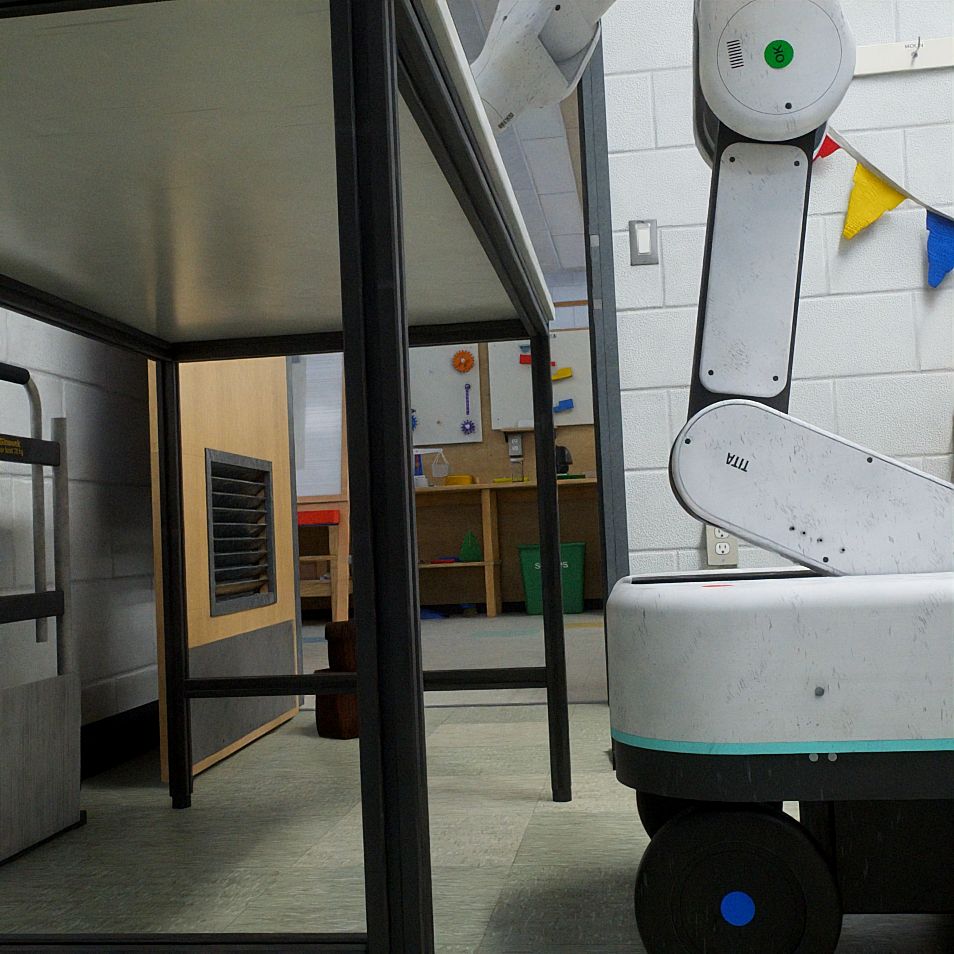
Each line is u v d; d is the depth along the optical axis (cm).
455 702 321.2
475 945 129.2
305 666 434.8
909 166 293.6
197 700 232.1
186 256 147.7
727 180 129.4
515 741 256.0
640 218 302.5
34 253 142.9
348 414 66.3
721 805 108.9
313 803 203.8
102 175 114.6
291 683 203.0
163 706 224.0
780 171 128.7
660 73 303.3
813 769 106.3
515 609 688.6
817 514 122.7
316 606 704.9
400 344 66.6
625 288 302.2
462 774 222.9
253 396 280.8
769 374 127.9
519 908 141.3
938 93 293.4
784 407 128.3
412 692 65.2
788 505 123.1
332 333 204.6
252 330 200.1
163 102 96.7
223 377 258.9
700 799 108.4
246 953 65.8
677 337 299.8
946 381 290.2
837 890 107.0
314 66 90.9
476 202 120.9
